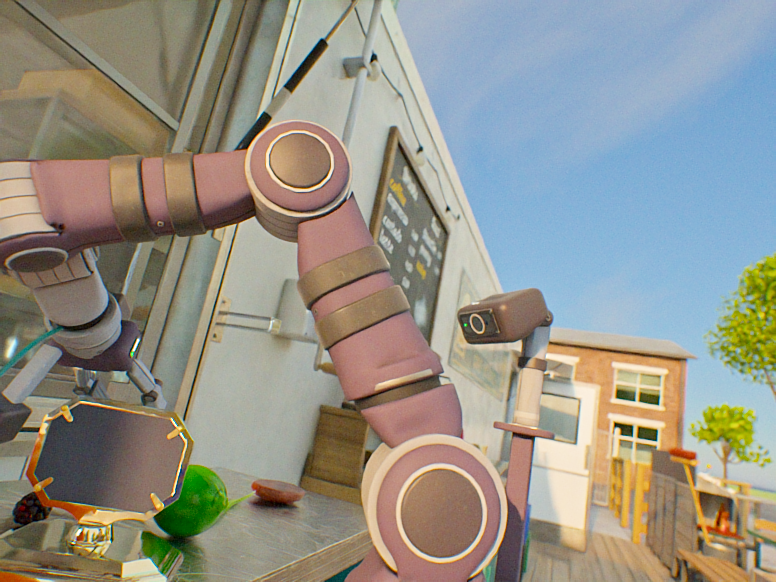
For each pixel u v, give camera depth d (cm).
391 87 147.8
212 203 26.6
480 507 23.1
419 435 24.7
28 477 30.9
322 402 125.5
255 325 95.9
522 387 57.8
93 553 29.1
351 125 114.2
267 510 53.7
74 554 28.5
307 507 58.9
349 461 115.7
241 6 130.5
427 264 195.5
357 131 129.4
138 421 32.8
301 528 49.2
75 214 24.8
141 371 40.3
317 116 110.0
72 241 25.5
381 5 122.5
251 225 91.8
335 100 116.9
